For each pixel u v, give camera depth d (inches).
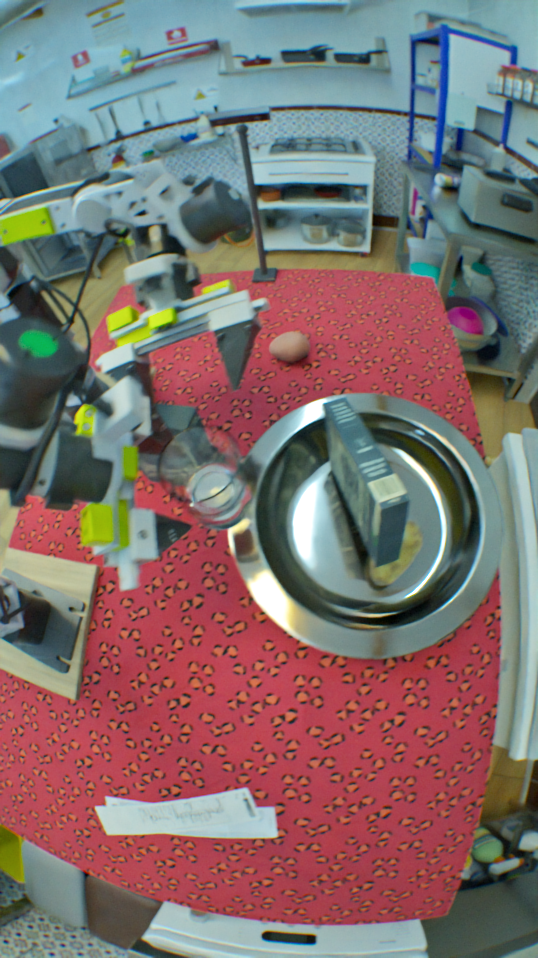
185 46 39.26
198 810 15.01
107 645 19.91
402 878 11.32
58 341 7.73
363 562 20.42
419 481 22.06
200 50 37.60
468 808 12.95
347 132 63.73
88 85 44.16
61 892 17.22
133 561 11.22
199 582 21.08
